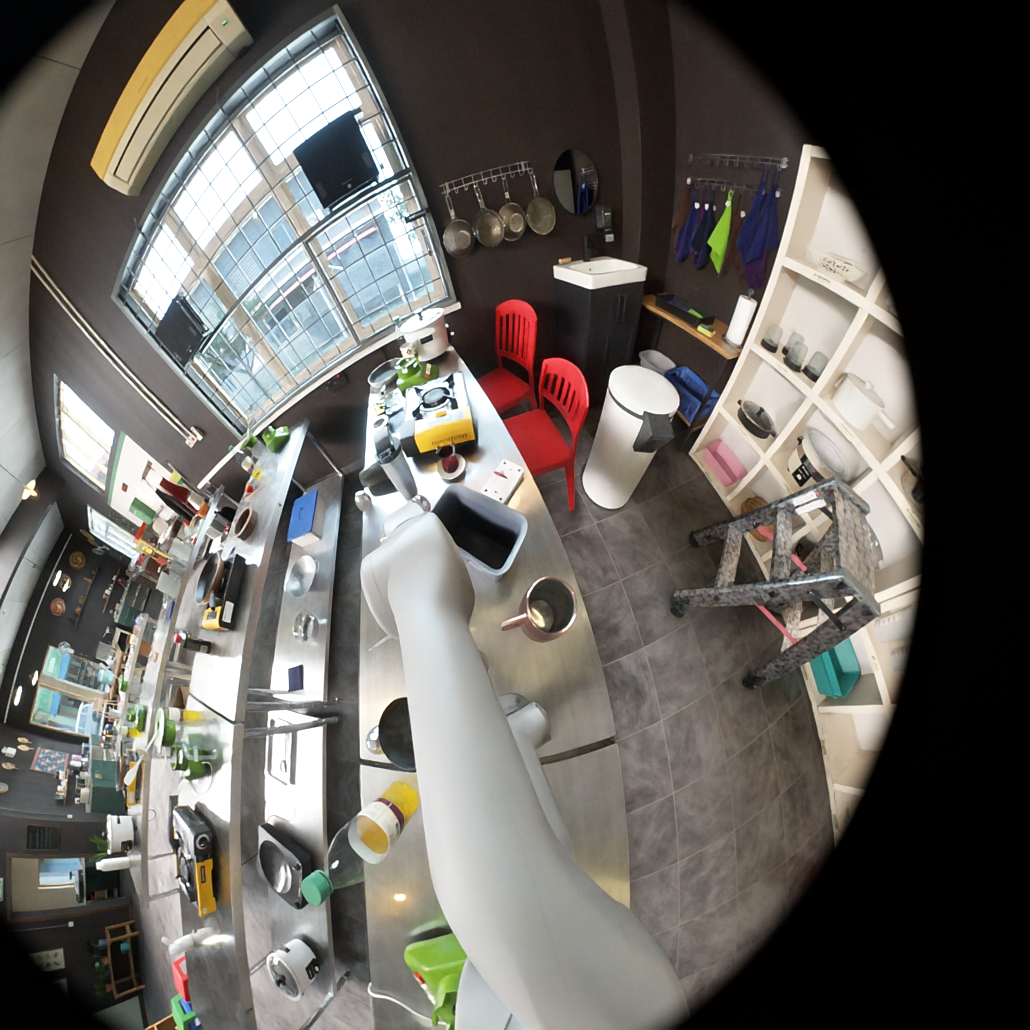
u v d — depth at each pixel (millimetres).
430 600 110
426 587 117
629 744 459
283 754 962
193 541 1711
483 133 428
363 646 553
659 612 637
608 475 880
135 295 772
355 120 364
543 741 213
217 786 449
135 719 801
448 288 1110
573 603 283
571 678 310
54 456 1314
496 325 1225
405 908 159
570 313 991
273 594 1996
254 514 1186
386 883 205
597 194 491
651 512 849
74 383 891
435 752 53
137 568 3965
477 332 1338
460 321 1287
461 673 74
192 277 869
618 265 683
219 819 368
